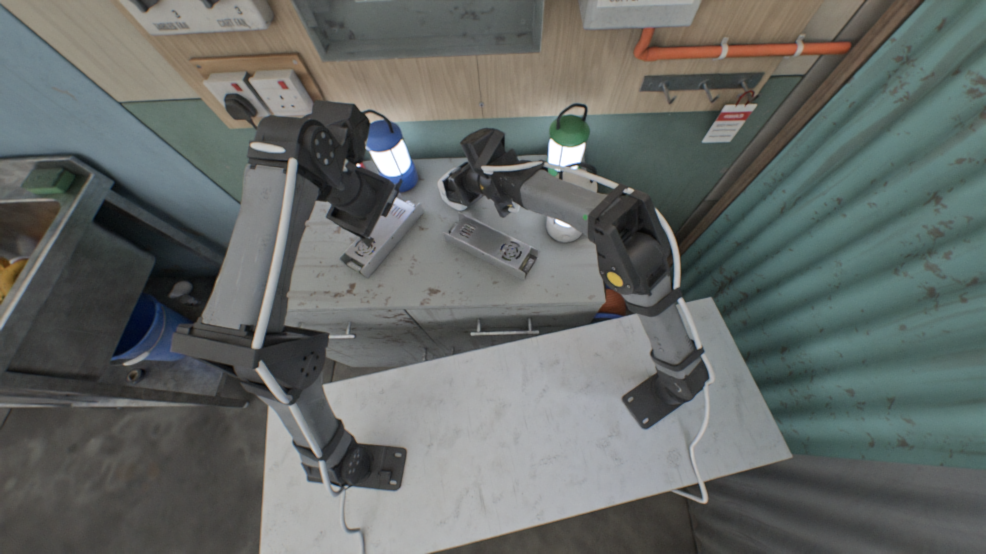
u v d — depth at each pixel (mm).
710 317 756
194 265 1538
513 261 740
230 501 1346
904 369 564
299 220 368
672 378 576
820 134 725
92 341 962
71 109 787
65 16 609
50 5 592
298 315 795
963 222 496
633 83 732
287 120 354
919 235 549
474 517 615
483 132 603
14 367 803
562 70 704
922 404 545
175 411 1497
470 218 790
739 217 992
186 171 983
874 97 601
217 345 309
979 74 464
